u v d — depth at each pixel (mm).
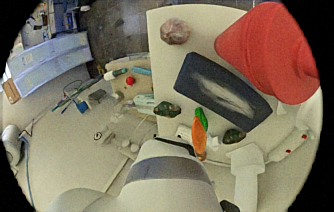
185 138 320
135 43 1116
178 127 308
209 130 266
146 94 540
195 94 172
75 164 399
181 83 171
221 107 162
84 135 601
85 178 344
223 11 84
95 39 1283
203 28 122
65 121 737
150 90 517
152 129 650
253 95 116
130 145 507
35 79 590
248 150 216
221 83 136
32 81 543
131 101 603
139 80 504
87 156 462
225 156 311
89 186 313
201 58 128
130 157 452
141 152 95
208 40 133
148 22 149
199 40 140
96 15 919
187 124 291
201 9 98
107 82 1550
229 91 136
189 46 156
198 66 137
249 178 158
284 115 112
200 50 152
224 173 359
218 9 85
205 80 147
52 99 1169
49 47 635
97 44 1348
